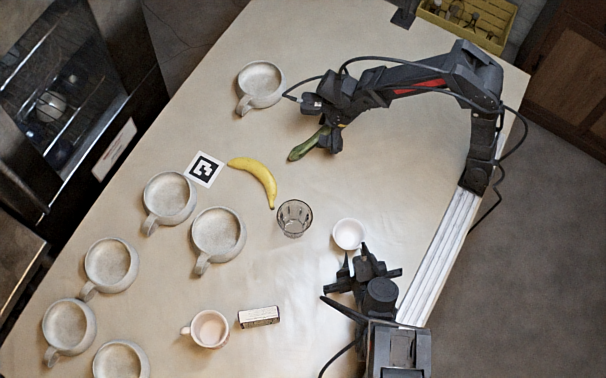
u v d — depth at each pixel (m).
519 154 2.288
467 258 2.098
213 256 1.164
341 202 1.283
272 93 1.318
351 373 1.136
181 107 1.360
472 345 1.968
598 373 1.931
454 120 1.384
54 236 1.436
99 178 1.534
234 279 1.202
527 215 2.180
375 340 0.758
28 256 1.209
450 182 1.317
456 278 2.066
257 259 1.222
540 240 2.140
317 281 1.210
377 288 0.999
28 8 0.922
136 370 1.106
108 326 1.146
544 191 2.226
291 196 1.283
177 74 2.354
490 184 2.225
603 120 2.108
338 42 1.459
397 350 0.773
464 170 1.290
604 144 2.215
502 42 2.272
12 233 1.228
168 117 1.347
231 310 1.176
